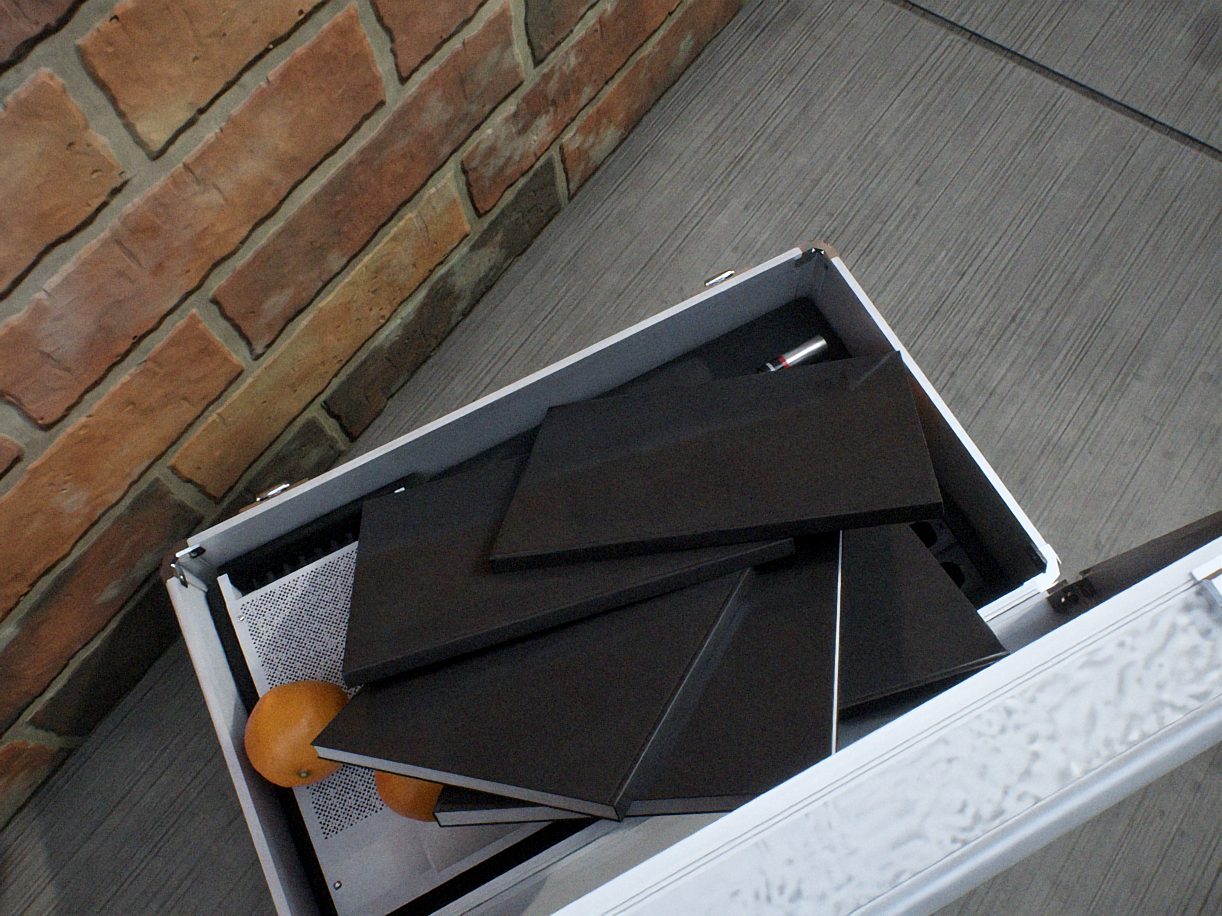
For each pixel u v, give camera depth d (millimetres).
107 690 635
